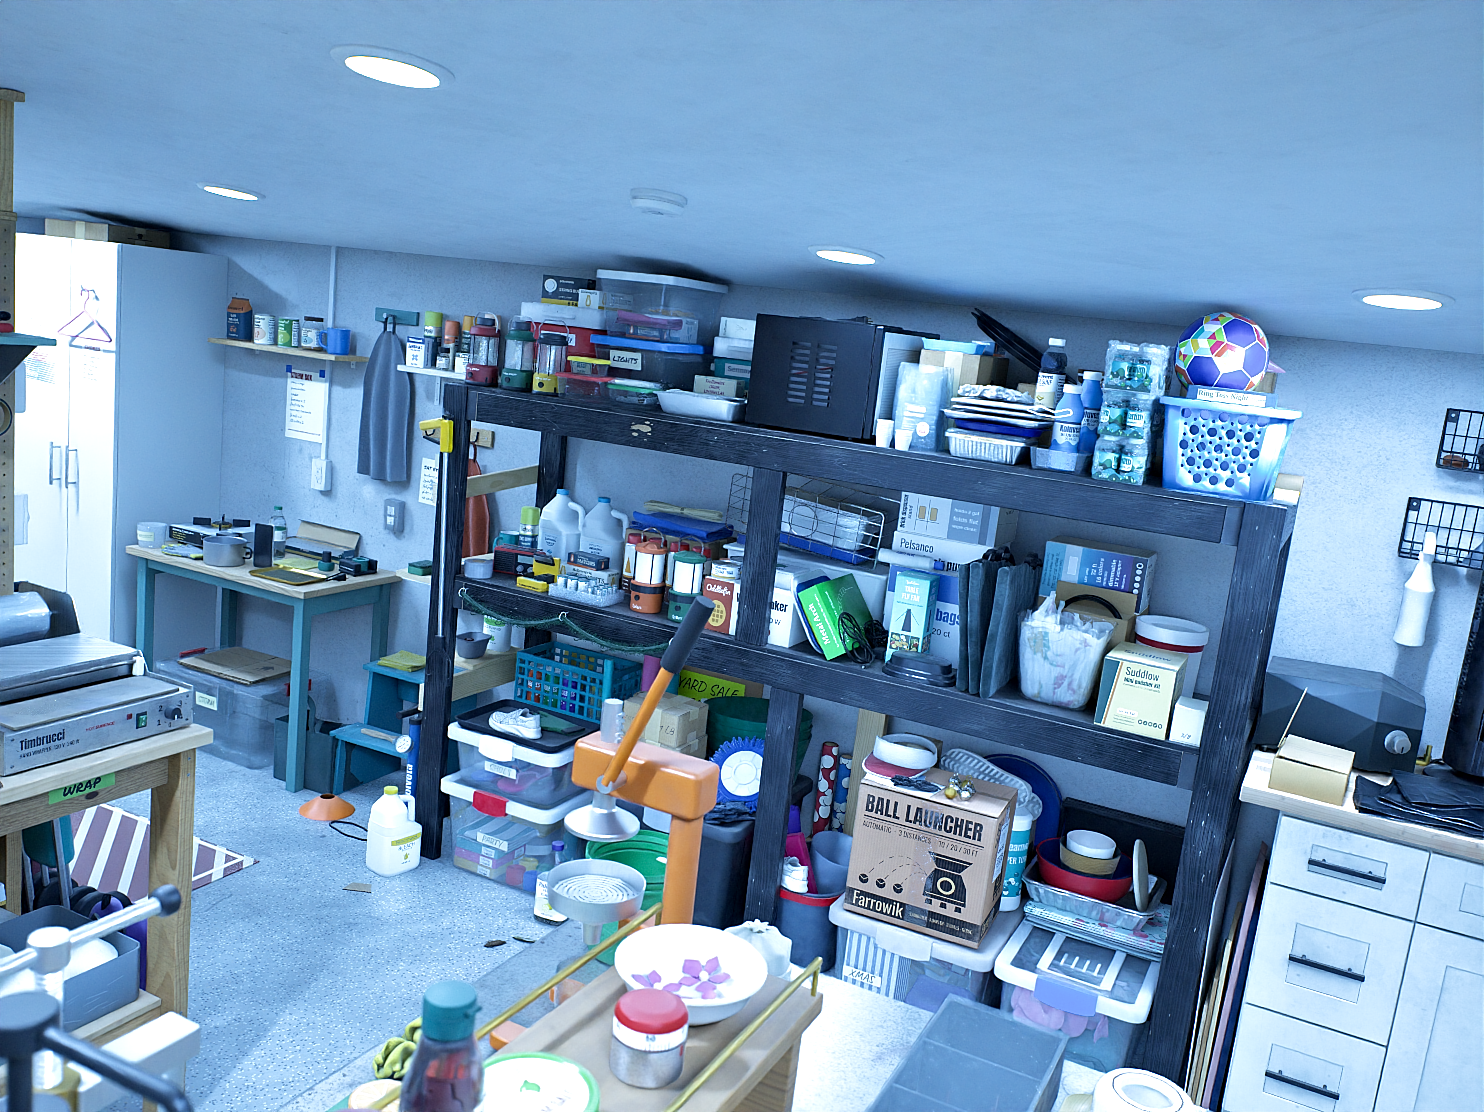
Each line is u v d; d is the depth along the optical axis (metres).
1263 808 3.471
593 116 2.084
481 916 3.776
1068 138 1.779
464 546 4.593
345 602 4.606
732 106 1.886
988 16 1.357
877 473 3.263
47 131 3.116
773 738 3.490
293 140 2.722
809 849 3.936
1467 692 2.991
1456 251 2.092
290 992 3.264
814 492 3.874
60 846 3.042
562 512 4.208
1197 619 3.495
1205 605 3.482
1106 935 3.309
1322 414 3.295
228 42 1.971
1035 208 2.260
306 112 2.408
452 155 2.612
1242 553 2.872
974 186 2.162
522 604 3.835
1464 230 1.947
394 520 4.749
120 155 3.326
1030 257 2.753
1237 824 3.507
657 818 3.634
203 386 5.042
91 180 3.942
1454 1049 2.763
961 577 3.194
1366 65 1.329
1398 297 2.505
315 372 4.894
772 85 1.744
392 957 3.489
